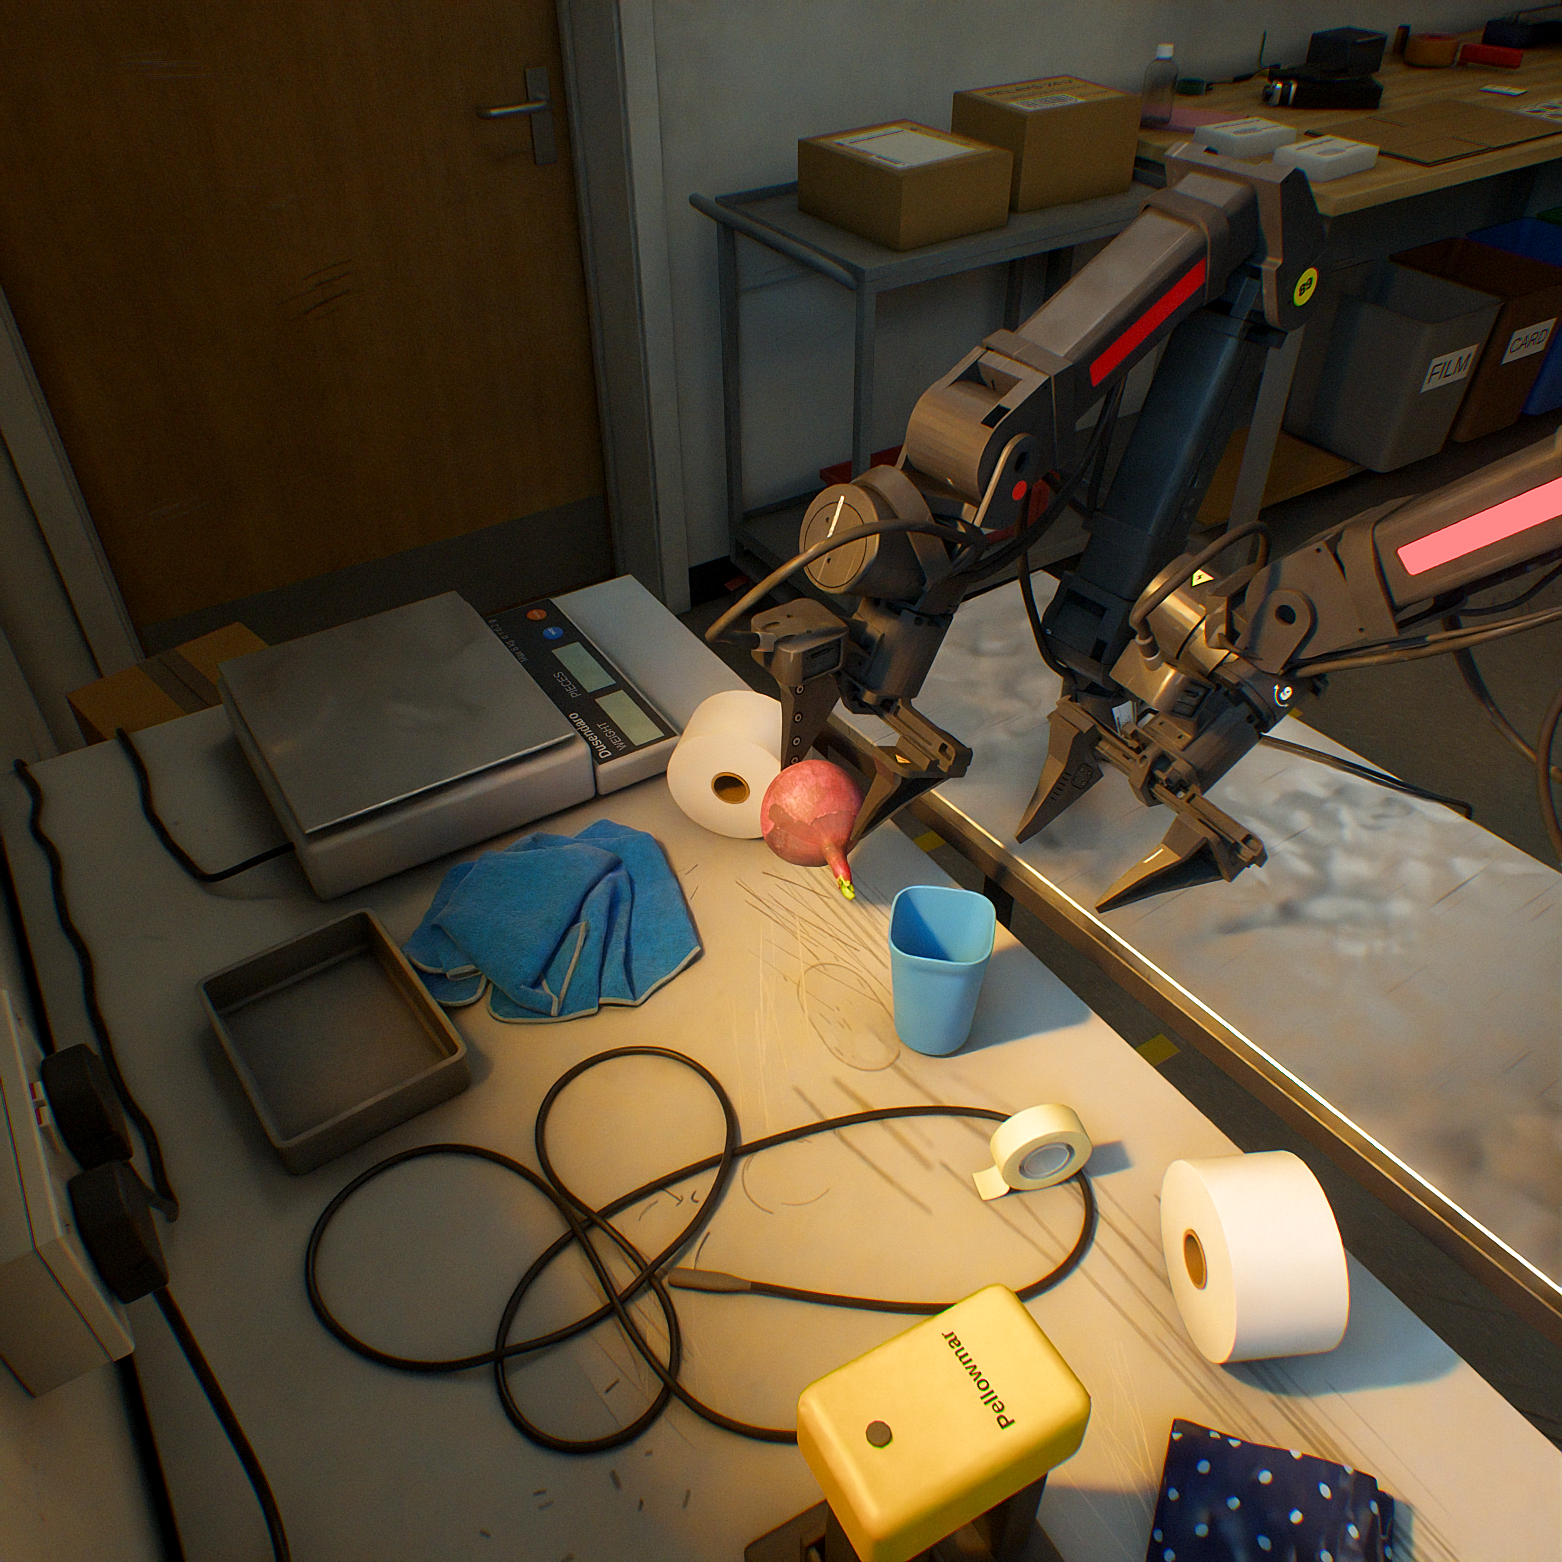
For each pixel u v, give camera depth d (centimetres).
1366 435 303.6
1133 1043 199.0
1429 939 87.8
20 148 202.2
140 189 213.5
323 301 238.0
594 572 301.9
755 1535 63.2
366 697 104.2
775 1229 75.8
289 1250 75.3
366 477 260.5
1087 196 241.7
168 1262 74.9
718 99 235.3
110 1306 52.7
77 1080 57.8
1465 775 246.0
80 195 209.6
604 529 296.9
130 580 247.0
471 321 254.6
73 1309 51.4
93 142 206.7
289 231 228.7
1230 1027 82.5
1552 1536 62.6
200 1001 85.6
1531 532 64.9
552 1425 67.4
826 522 75.2
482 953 89.7
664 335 253.8
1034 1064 84.5
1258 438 258.4
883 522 70.5
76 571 219.6
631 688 111.0
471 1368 69.8
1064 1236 75.1
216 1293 73.4
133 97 206.2
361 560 269.7
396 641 110.3
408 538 272.6
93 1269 52.4
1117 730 101.5
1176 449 89.1
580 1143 80.5
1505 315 294.4
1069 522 282.0
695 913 95.5
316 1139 77.9
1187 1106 81.8
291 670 107.3
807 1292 72.2
